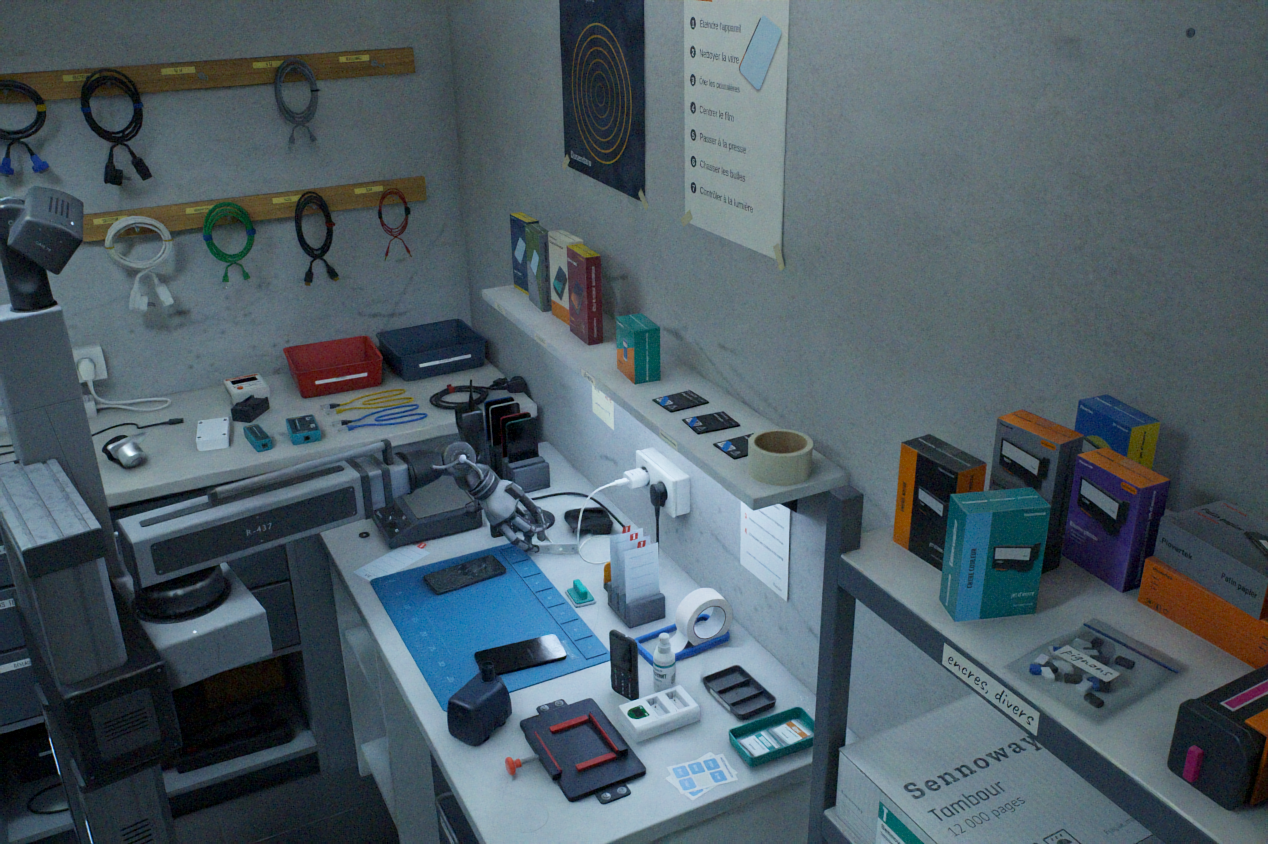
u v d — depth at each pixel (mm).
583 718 1848
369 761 2809
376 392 2858
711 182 1888
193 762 2778
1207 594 961
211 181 2751
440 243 3074
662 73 1964
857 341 1623
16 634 2421
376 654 2347
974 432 1443
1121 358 1215
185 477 2457
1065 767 1164
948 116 1372
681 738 1825
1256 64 1017
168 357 2851
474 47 2745
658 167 2045
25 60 2488
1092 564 1065
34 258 1718
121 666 1795
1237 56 1032
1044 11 1214
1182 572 984
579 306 2198
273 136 2780
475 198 2957
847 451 1699
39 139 2553
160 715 1831
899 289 1518
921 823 1097
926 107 1403
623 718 1847
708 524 2150
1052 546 1063
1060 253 1260
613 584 2145
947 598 1011
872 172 1519
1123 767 833
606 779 1728
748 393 1922
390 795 2701
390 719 2417
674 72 1928
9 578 2373
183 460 2532
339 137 2853
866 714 1796
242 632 1938
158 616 1931
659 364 2021
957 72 1345
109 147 2624
